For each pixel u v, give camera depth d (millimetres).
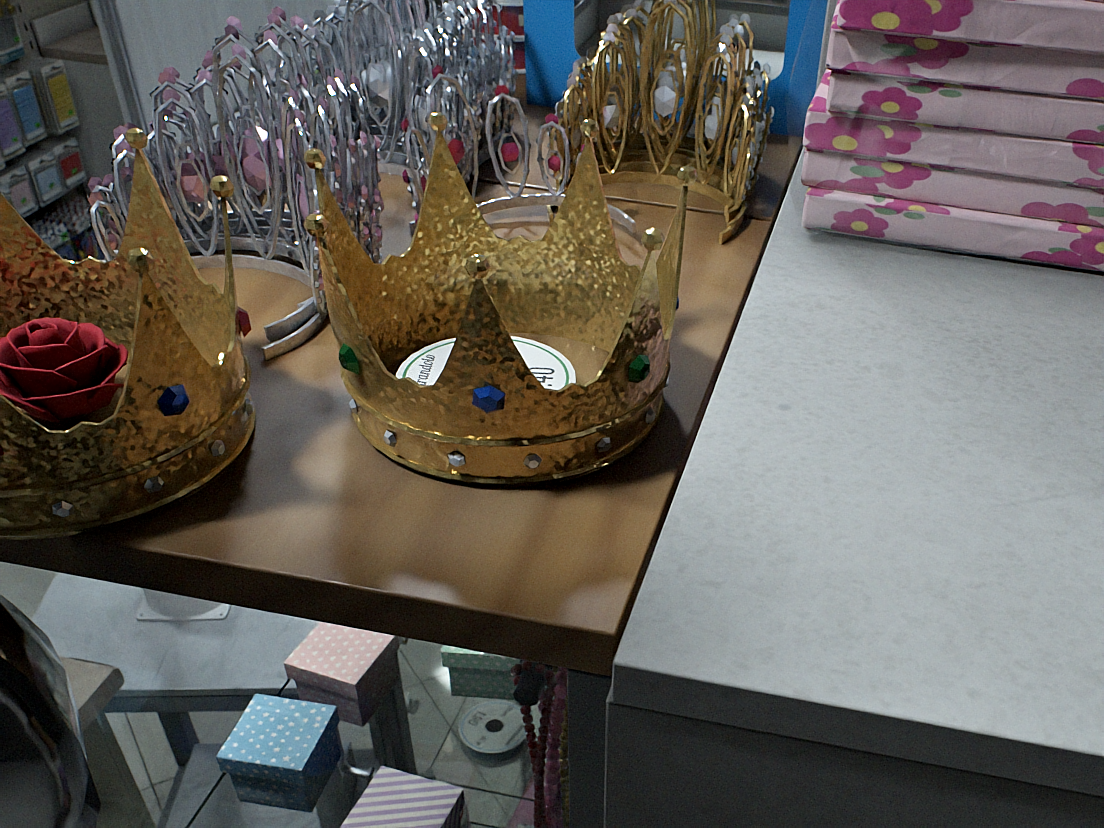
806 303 485
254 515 456
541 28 842
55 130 3224
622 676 309
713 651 312
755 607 327
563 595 429
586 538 457
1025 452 401
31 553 453
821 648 315
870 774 316
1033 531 364
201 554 435
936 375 442
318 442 500
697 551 346
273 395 528
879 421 412
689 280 651
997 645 320
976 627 326
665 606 325
